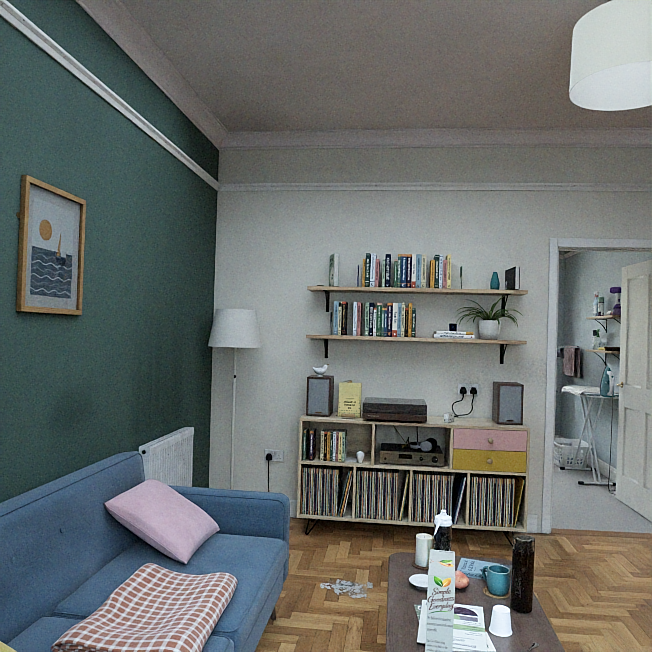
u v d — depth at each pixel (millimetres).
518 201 3926
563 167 3890
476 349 3949
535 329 3901
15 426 1998
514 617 1854
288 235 4126
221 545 2377
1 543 1633
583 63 2032
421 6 2441
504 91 3271
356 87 3288
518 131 3851
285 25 2630
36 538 1794
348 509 3845
